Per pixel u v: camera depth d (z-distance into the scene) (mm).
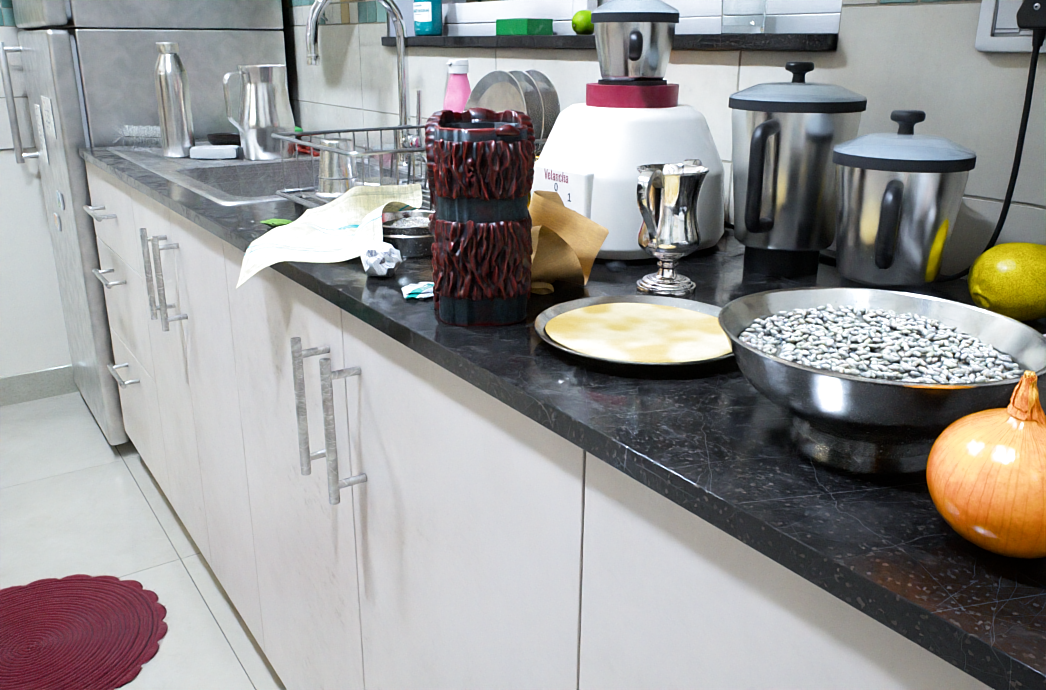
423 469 856
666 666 592
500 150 756
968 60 932
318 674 1275
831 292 667
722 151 1235
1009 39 883
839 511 490
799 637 488
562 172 1030
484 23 1797
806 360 552
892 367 542
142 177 1687
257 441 1326
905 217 793
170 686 1593
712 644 550
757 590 509
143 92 2250
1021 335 577
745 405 633
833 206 953
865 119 1044
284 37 2501
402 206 1134
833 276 984
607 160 998
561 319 789
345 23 2161
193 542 2051
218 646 1699
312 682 1308
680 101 1284
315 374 1063
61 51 2125
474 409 750
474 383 718
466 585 823
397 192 1171
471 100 1469
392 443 907
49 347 2856
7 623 1755
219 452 1539
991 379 525
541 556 702
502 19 1615
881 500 502
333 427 940
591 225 923
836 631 466
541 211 937
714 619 544
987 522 419
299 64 2445
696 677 568
